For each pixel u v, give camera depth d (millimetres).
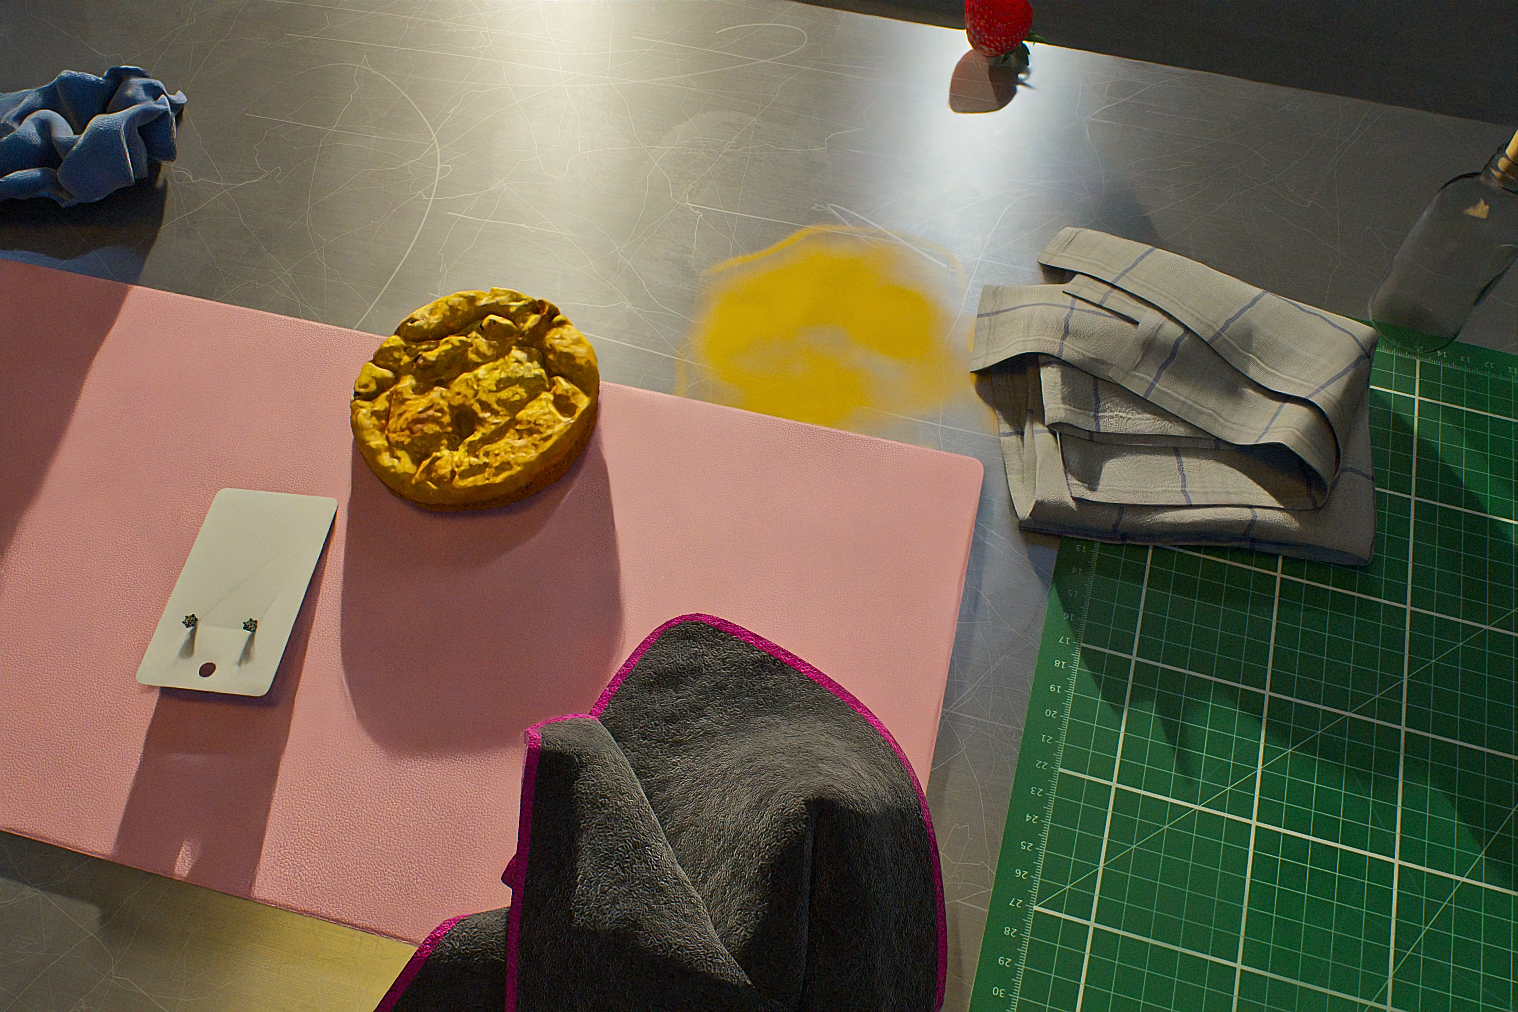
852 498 477
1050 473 469
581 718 415
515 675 444
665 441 490
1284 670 444
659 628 448
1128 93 583
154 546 469
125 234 546
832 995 370
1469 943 398
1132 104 579
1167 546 467
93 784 425
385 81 589
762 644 444
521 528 472
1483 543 467
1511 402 497
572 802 385
